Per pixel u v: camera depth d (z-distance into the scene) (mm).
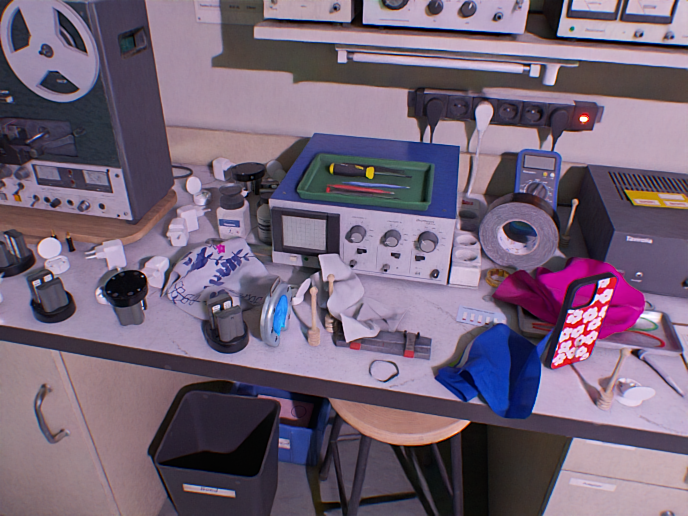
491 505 1454
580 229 1180
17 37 938
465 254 1054
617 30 834
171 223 1099
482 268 1072
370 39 907
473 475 1588
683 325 931
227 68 1319
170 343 879
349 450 1655
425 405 806
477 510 1495
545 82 936
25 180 1104
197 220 1211
